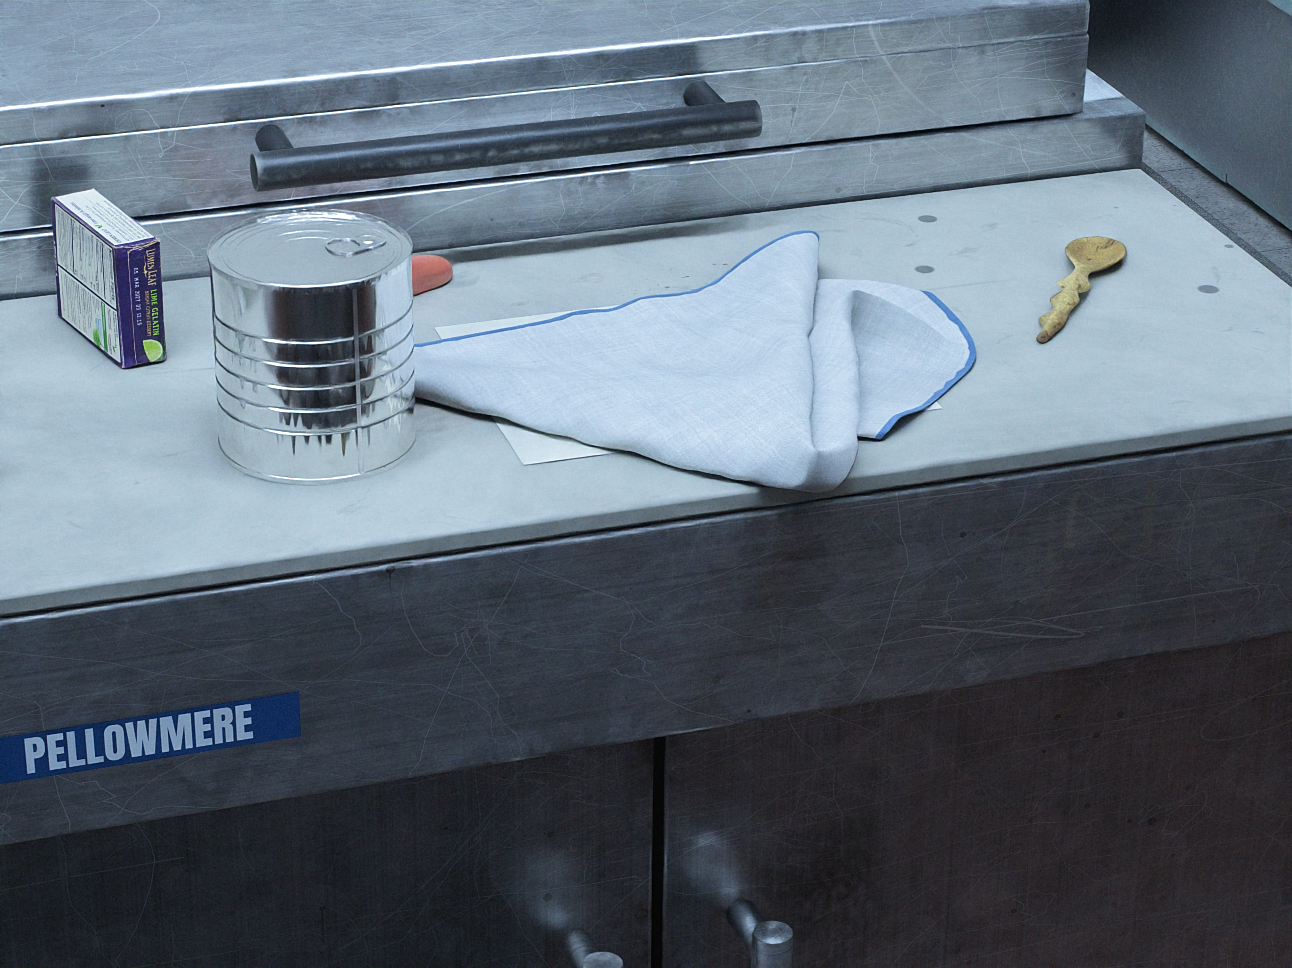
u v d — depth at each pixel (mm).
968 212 1943
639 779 1701
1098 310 1811
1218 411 1693
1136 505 1689
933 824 1778
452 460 1633
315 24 1903
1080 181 1991
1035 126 1982
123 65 1835
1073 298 1805
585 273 1853
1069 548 1687
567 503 1591
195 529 1563
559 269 1858
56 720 1540
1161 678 1783
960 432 1668
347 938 1686
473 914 1705
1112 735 1790
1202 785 1828
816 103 1931
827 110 1936
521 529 1576
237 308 1576
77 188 1806
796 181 1946
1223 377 1732
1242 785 1837
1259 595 1742
